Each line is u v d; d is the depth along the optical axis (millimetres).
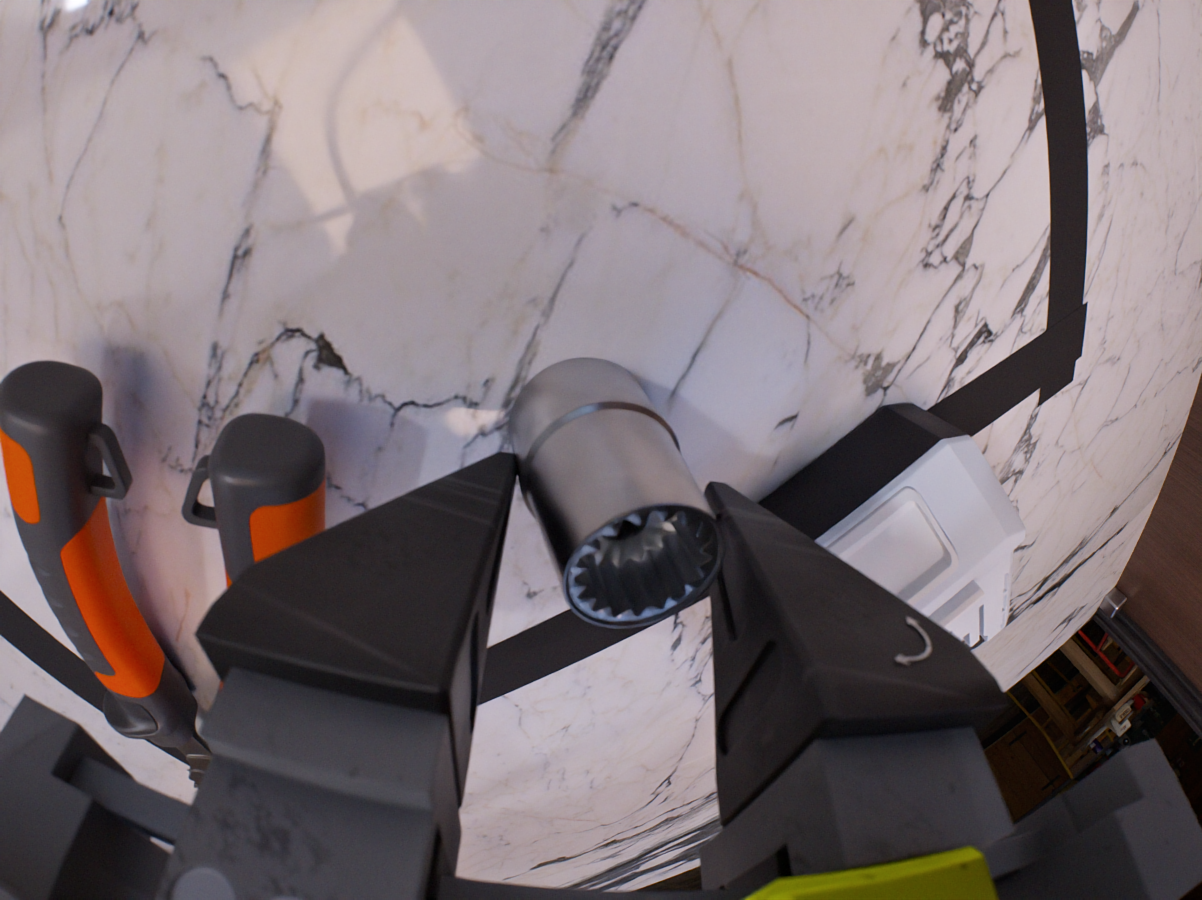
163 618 113
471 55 72
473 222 88
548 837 246
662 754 214
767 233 102
